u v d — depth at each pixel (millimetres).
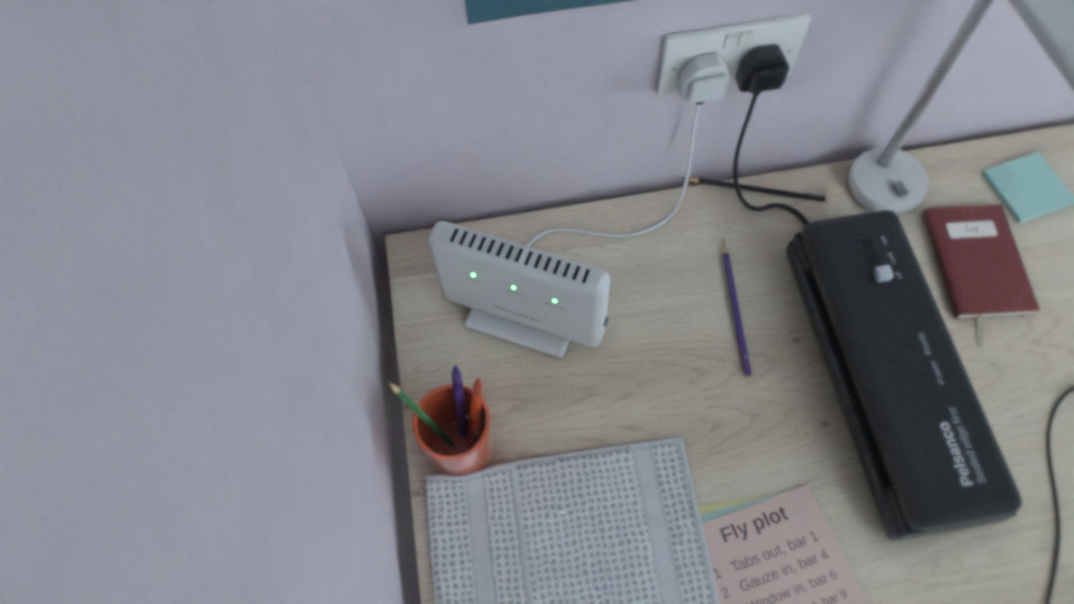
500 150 928
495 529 836
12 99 263
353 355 781
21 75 271
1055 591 789
